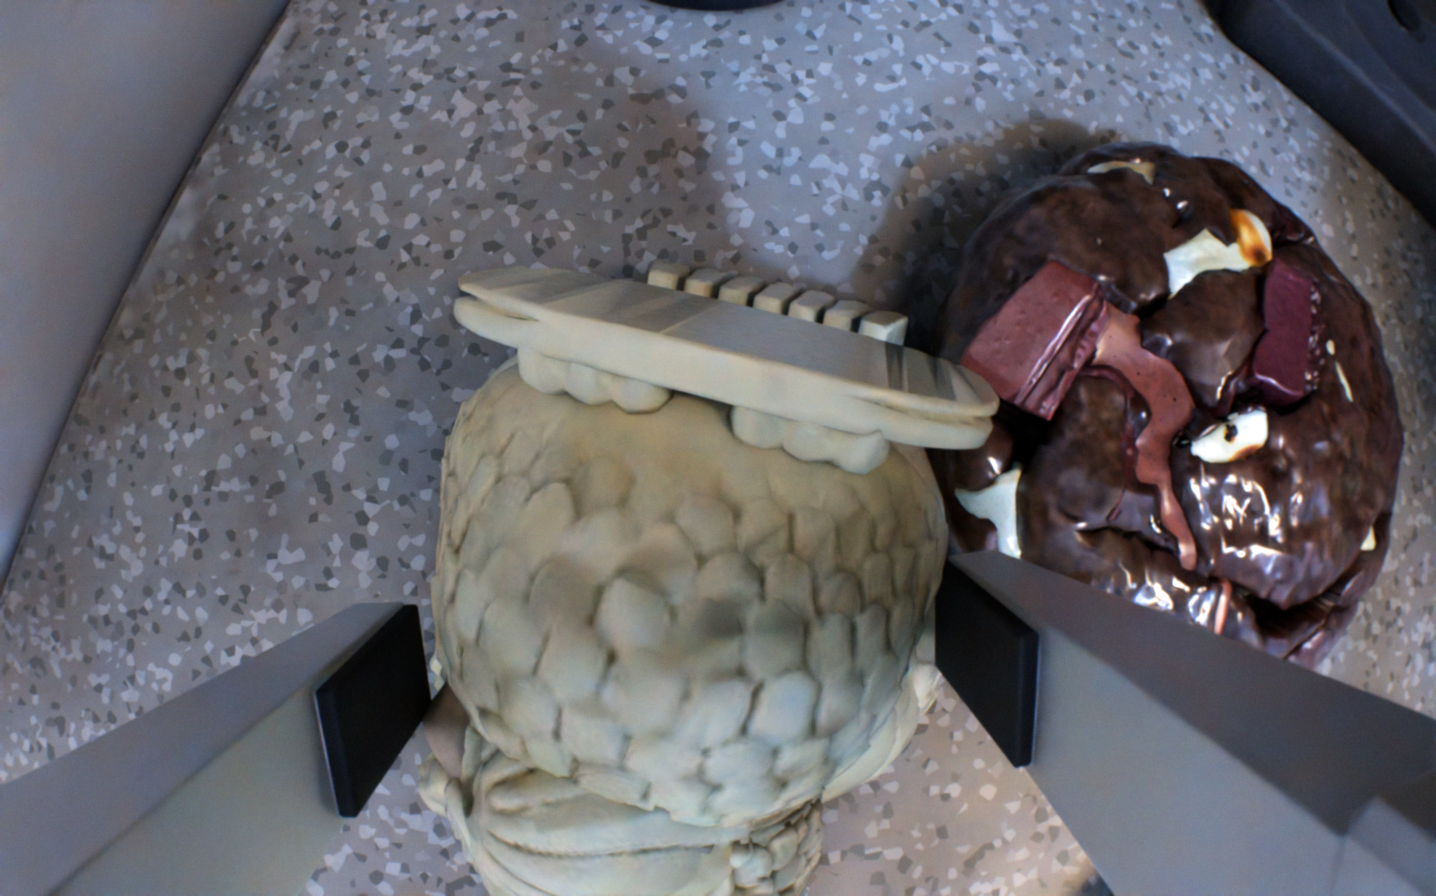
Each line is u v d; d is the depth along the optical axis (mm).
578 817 88
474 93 179
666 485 89
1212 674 55
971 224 162
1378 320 146
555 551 88
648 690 82
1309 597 110
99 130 158
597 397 94
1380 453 110
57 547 171
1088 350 120
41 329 164
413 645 112
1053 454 120
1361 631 134
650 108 174
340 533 164
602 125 174
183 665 162
